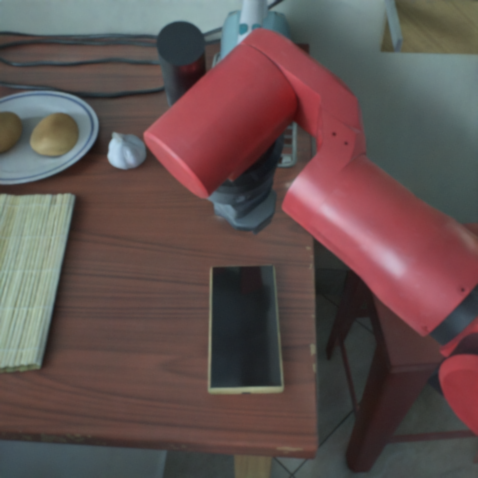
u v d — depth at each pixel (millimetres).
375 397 1039
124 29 1025
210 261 683
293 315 632
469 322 347
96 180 777
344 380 1394
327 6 969
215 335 606
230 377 574
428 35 963
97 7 997
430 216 366
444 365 324
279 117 420
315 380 582
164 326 625
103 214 736
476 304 345
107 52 985
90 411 562
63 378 586
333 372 1408
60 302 647
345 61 1044
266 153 476
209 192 413
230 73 404
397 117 1127
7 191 765
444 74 1050
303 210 387
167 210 739
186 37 407
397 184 382
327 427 1318
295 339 613
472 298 346
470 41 966
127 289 658
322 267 1492
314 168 378
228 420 555
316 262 1478
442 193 1270
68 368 593
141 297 650
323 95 393
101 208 743
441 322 357
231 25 878
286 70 401
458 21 942
